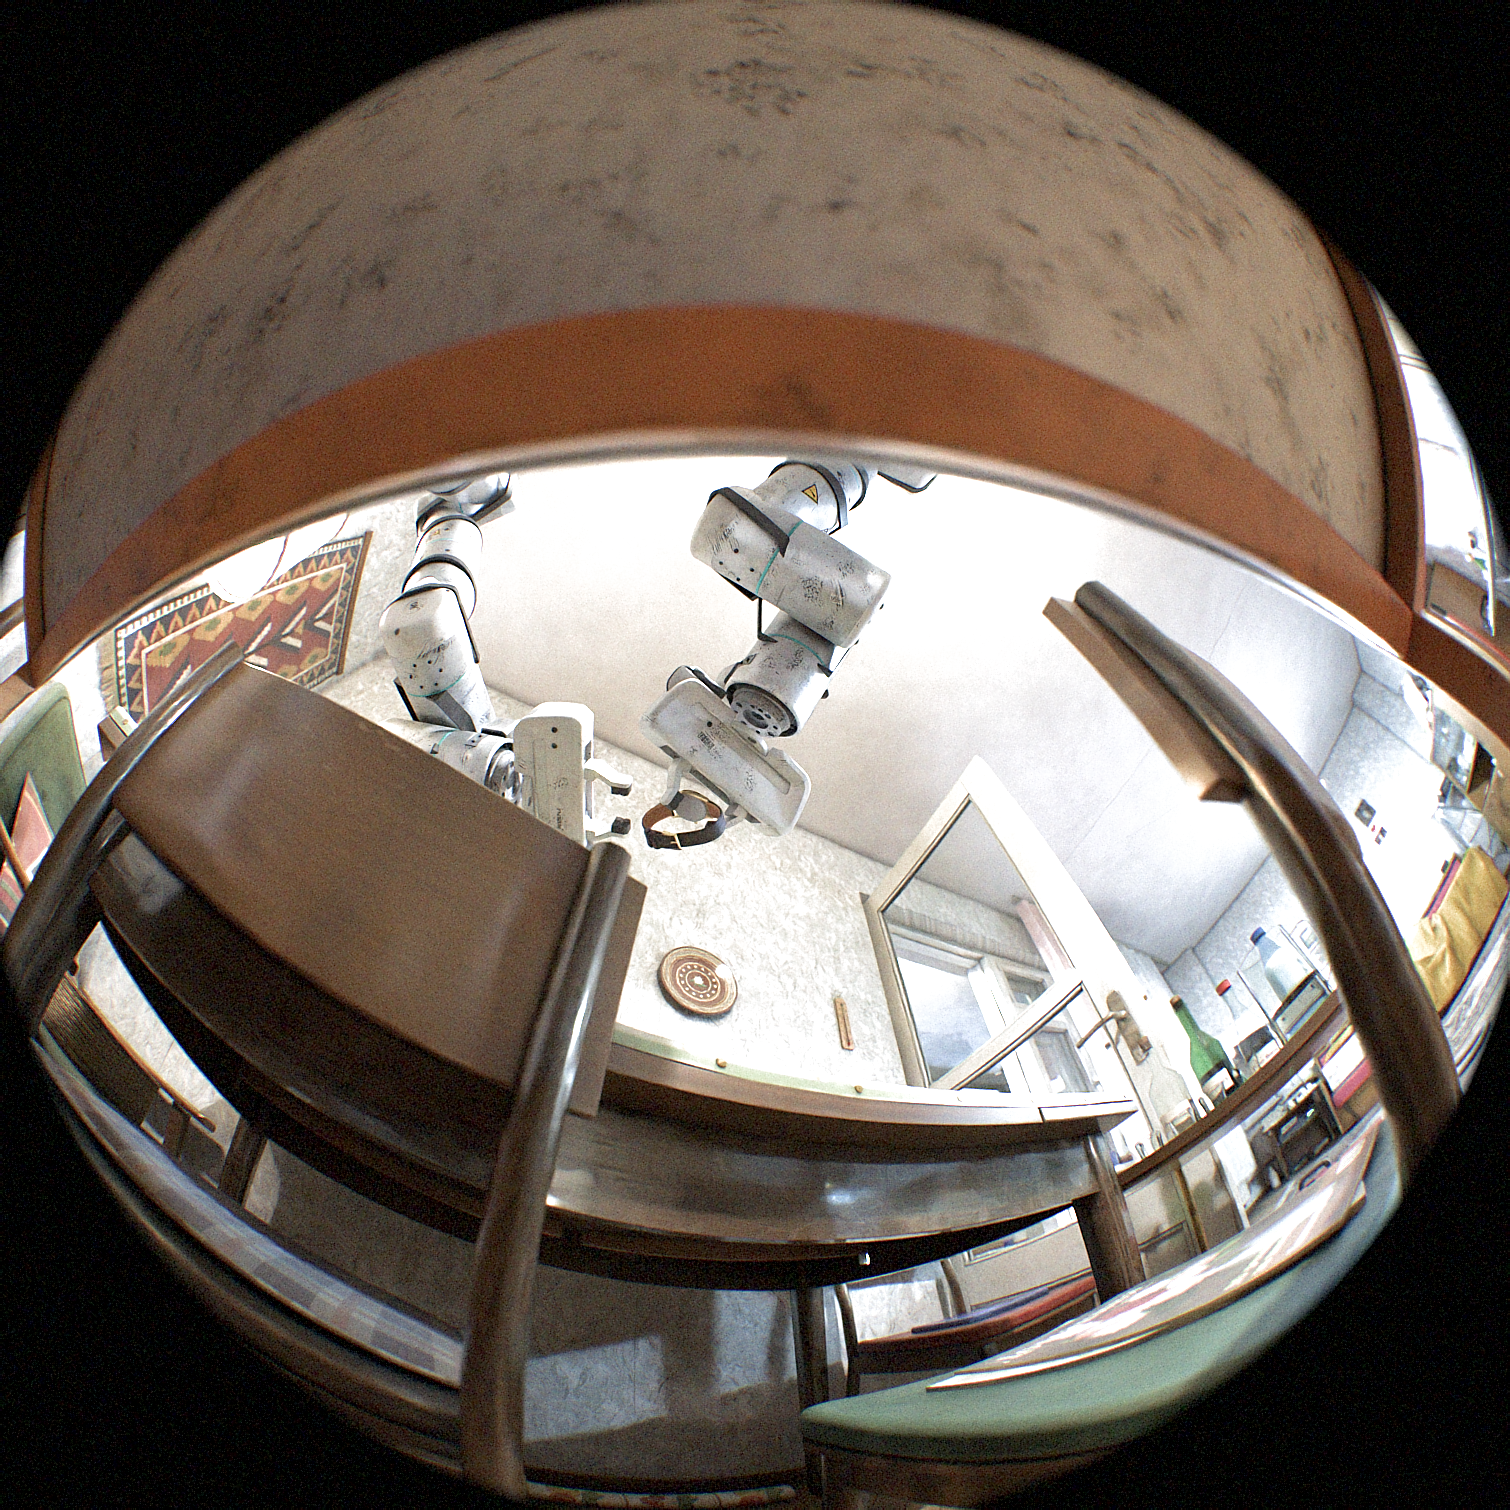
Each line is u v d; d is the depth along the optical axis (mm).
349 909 190
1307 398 67
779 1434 298
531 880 274
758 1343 544
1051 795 2475
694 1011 1305
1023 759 2368
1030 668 2148
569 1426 213
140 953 127
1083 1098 427
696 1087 288
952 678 2169
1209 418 85
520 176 53
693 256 75
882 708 2230
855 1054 1456
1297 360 59
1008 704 2231
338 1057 203
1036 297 77
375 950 188
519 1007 222
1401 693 1435
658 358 68
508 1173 153
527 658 2069
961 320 83
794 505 542
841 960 1828
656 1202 241
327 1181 446
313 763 223
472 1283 104
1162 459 73
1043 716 2262
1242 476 71
